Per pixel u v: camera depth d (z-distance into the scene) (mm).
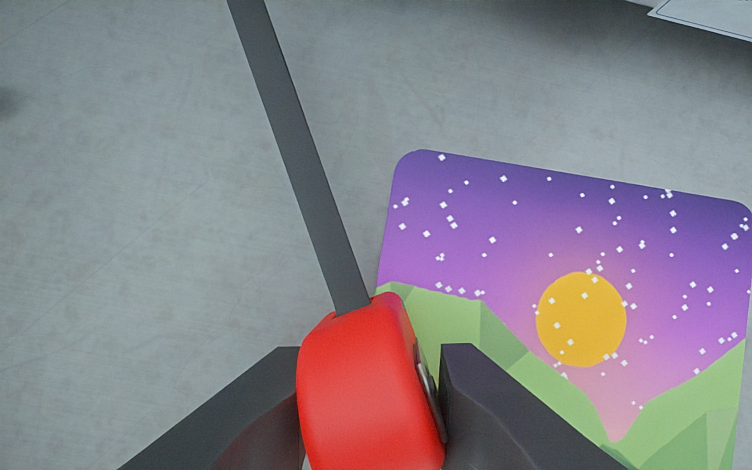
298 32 141
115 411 131
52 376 130
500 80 147
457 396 95
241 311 136
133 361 132
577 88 149
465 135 145
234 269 136
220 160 137
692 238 147
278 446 87
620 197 145
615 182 145
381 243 141
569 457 76
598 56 150
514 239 141
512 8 148
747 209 149
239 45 139
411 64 144
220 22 139
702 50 154
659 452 143
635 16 152
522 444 78
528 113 147
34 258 131
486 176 142
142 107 136
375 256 140
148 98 136
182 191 136
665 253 146
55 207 132
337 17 143
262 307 136
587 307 143
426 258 139
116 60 136
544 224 143
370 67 143
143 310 133
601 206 145
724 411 145
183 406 133
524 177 143
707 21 129
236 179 137
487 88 146
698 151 152
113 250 133
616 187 145
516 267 141
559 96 148
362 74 143
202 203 136
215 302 135
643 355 144
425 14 145
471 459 92
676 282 146
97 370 131
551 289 142
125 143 135
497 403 90
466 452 94
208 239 136
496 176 142
